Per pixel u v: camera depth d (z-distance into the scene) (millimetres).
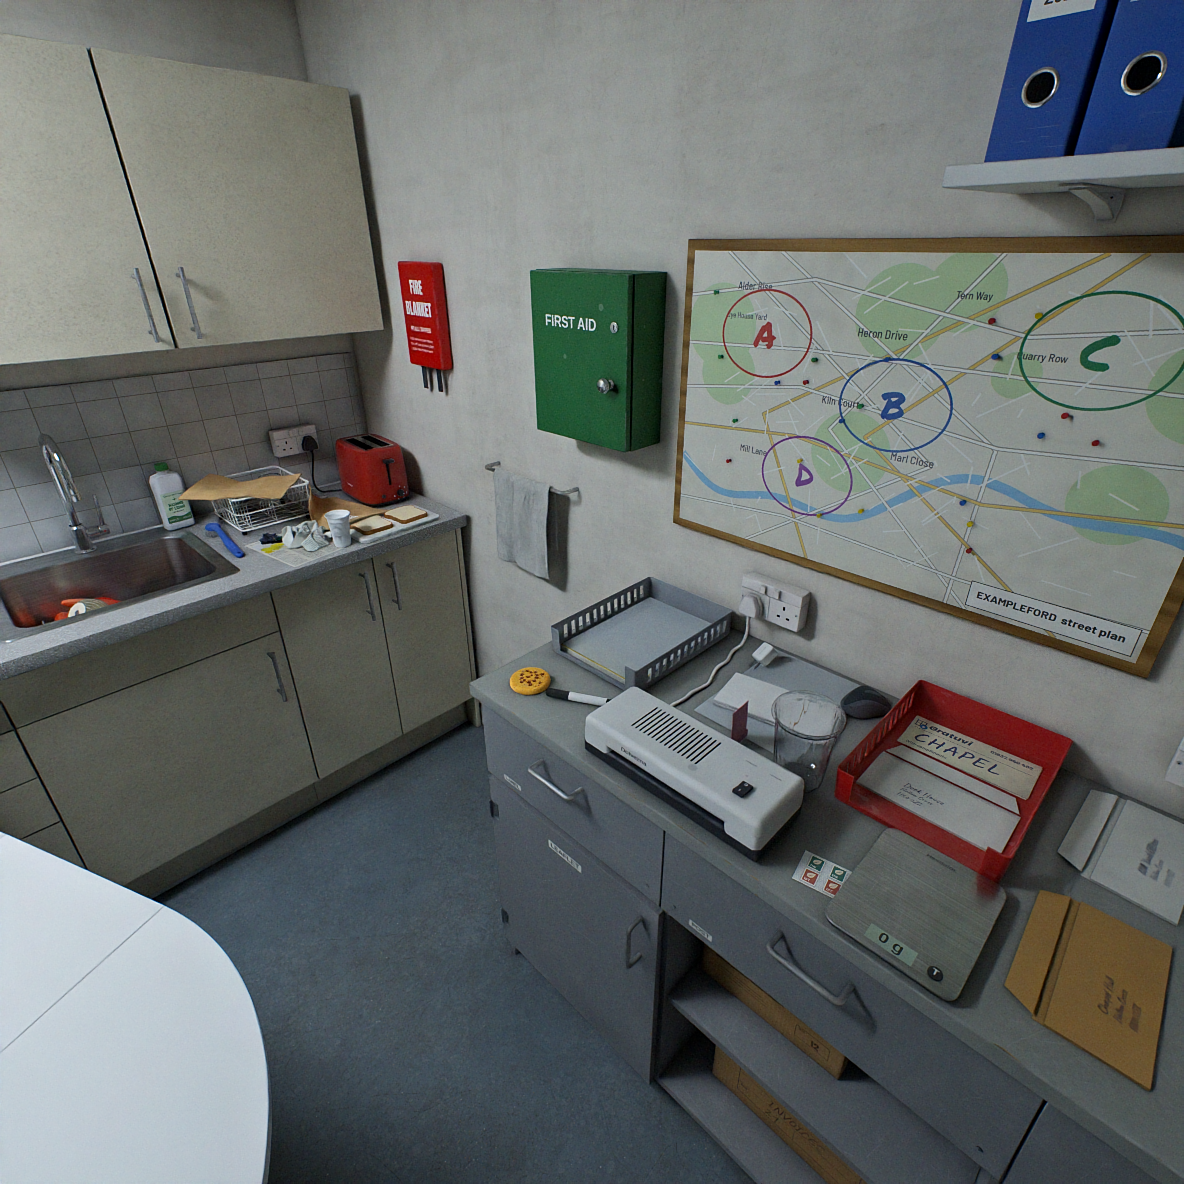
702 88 1225
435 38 1638
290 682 2015
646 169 1358
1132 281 898
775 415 1322
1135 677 1063
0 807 1588
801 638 1478
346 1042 1638
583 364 1491
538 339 1564
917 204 1052
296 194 1861
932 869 972
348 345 2396
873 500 1241
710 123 1236
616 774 1167
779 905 959
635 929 1296
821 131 1112
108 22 1717
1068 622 1086
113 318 1665
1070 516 1035
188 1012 956
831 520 1314
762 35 1127
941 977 830
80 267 1592
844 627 1394
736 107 1194
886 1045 926
